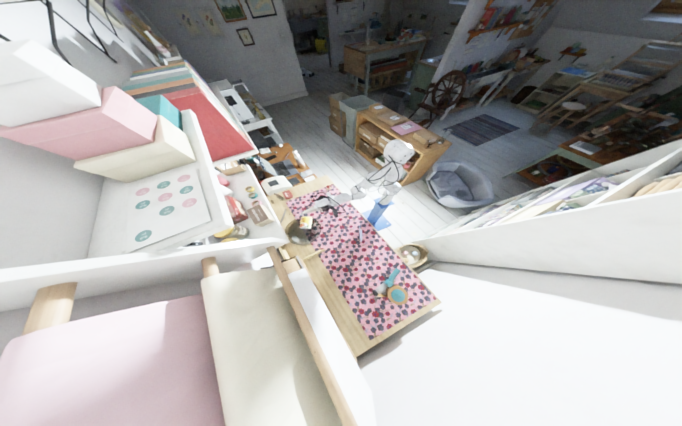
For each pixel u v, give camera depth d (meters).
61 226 0.246
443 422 0.366
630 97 2.394
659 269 0.410
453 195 1.893
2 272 0.136
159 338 0.202
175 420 0.170
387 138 1.868
